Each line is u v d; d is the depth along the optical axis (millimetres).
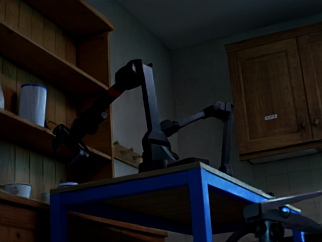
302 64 3471
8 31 2080
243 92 3591
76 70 2465
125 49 3516
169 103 4035
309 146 3337
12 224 1507
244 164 3789
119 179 1521
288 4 3716
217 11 3755
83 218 1829
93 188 1555
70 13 2640
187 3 3631
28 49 2236
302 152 3551
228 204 1964
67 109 2678
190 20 3851
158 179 1469
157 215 2080
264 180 3693
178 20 3840
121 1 3550
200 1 3617
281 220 1020
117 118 3230
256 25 3978
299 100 3417
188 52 4204
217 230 2423
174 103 4128
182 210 2013
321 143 3311
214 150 3906
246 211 1018
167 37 4070
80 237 1805
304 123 3332
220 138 3912
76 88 2657
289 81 3485
